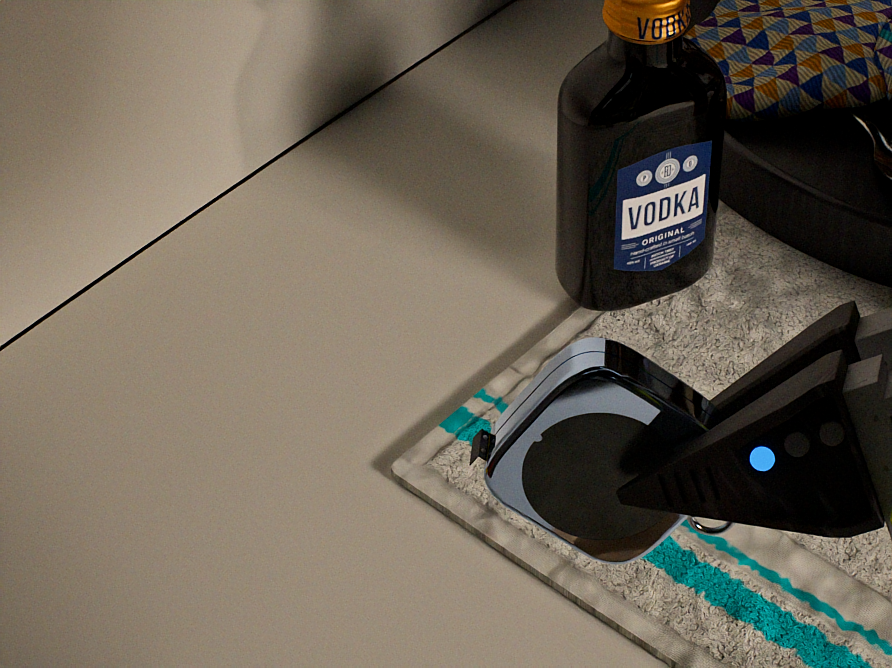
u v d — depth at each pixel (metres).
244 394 0.709
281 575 0.644
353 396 0.707
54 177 0.711
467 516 0.656
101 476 0.680
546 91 0.843
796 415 0.389
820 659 0.606
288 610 0.633
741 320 0.725
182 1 0.721
